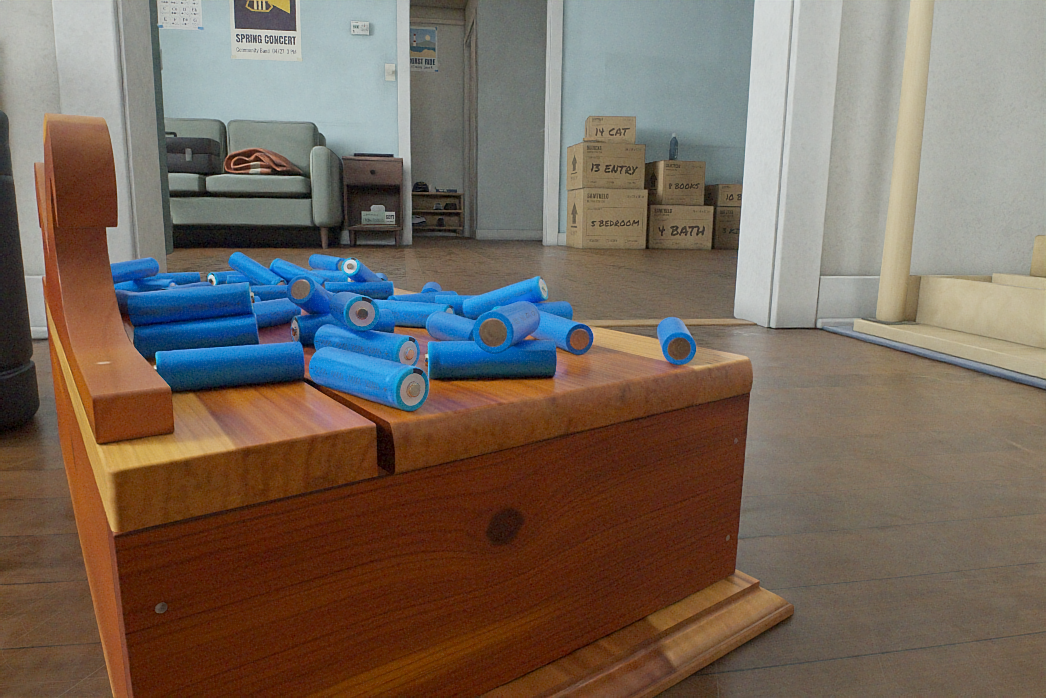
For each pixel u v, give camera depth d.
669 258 3.571
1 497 0.438
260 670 0.187
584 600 0.263
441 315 0.329
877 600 0.334
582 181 4.625
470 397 0.229
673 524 0.290
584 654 0.265
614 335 0.359
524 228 6.473
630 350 0.318
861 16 1.150
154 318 0.279
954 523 0.422
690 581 0.304
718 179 5.261
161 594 0.168
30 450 0.528
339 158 4.546
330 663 0.200
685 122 5.135
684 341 0.284
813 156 1.163
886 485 0.484
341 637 0.201
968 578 0.355
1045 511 0.441
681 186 4.768
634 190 4.626
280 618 0.189
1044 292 0.883
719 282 2.157
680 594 0.301
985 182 1.249
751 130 1.264
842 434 0.603
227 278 0.525
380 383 0.210
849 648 0.296
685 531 0.296
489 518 0.228
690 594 0.306
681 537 0.295
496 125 6.254
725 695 0.265
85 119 0.242
